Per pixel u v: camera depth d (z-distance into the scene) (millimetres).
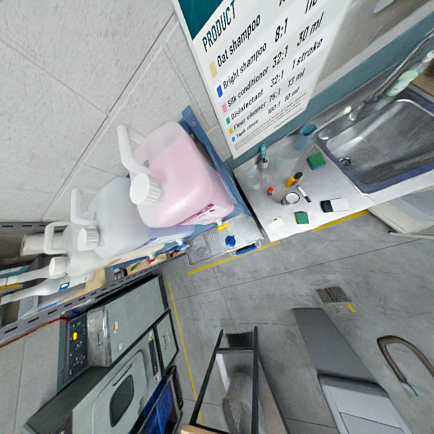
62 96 221
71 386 1215
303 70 350
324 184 606
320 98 490
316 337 917
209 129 415
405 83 483
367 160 702
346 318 1081
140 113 293
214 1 192
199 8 192
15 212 405
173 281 2069
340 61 378
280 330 1292
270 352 1309
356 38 335
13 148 259
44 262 589
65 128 263
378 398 577
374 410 561
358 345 1029
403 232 912
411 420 871
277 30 251
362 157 713
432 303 890
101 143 319
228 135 464
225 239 950
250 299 1468
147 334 1588
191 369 1712
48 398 1163
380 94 498
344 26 298
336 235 1180
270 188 650
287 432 971
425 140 519
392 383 927
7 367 1078
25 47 169
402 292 958
